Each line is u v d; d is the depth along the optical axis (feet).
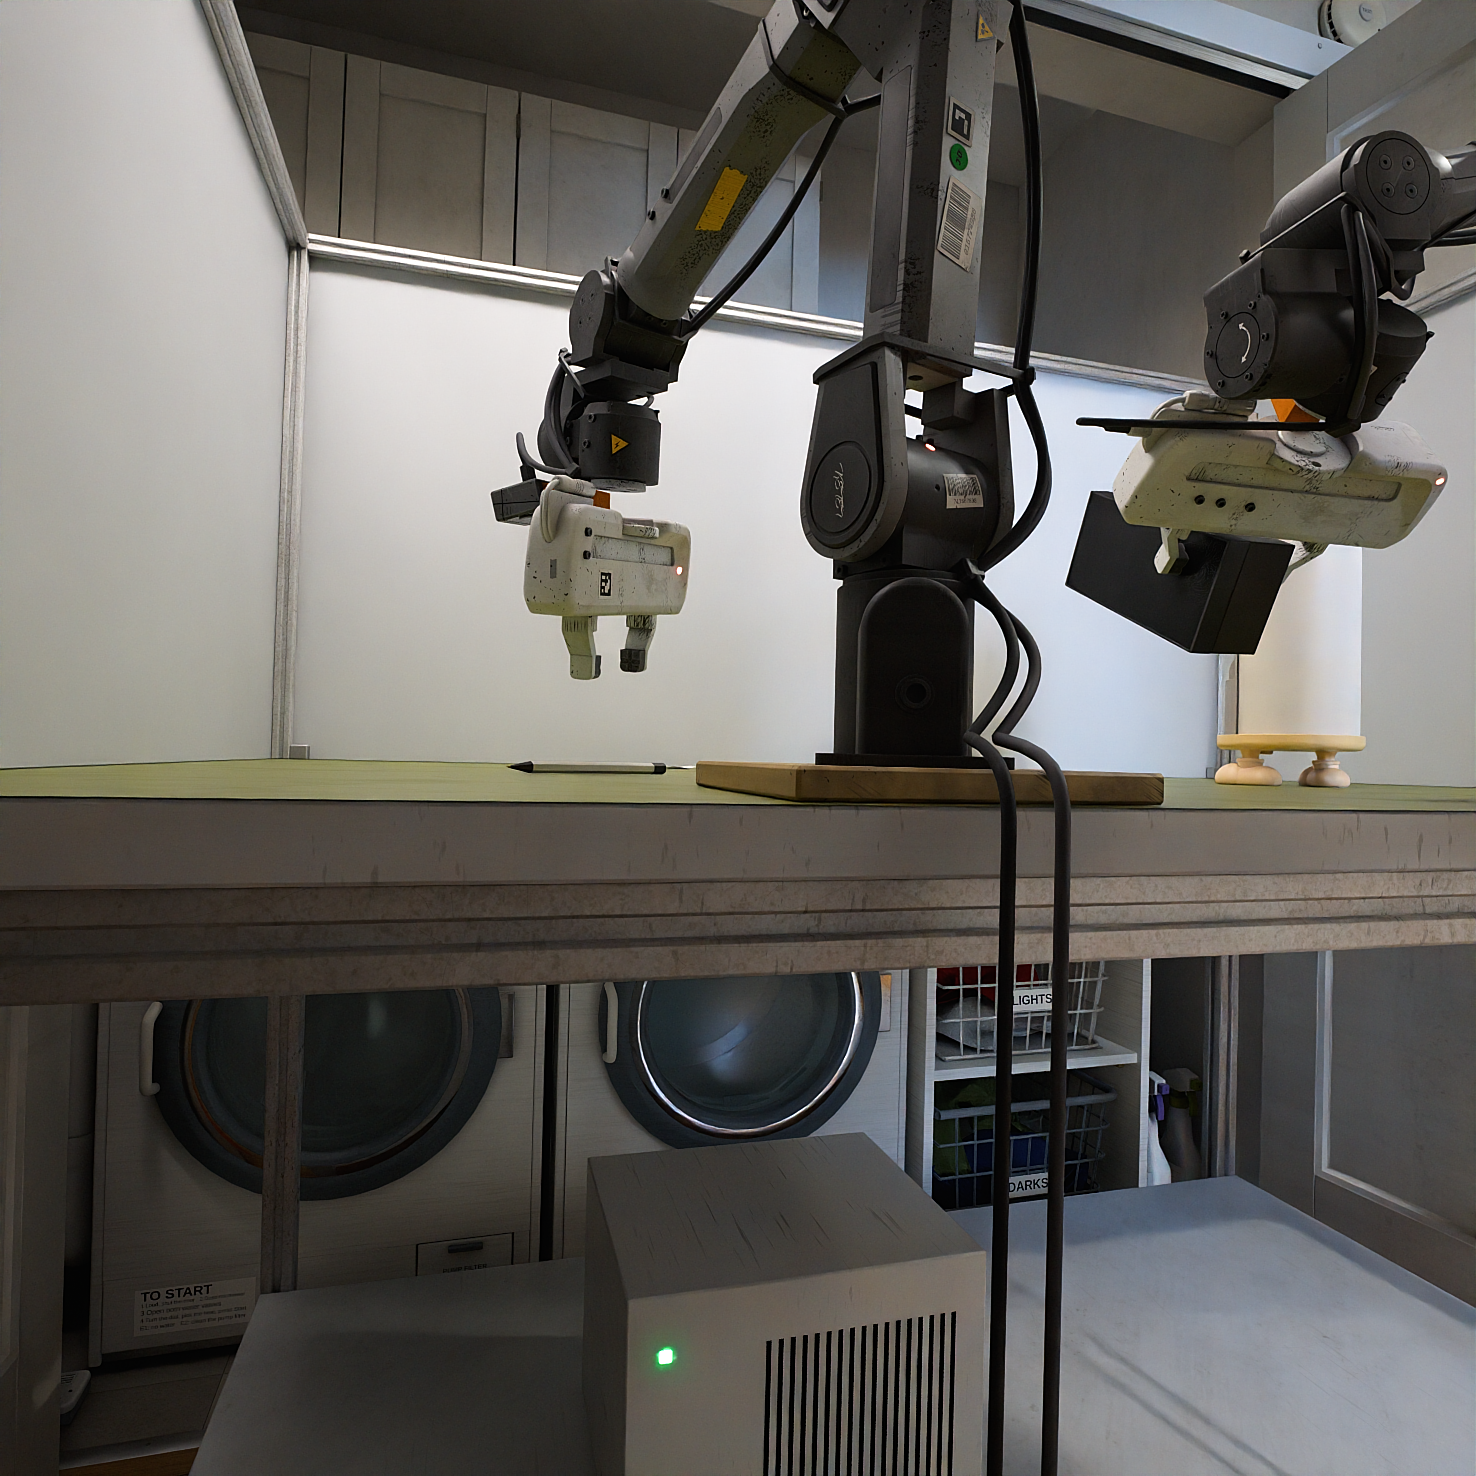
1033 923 1.204
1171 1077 5.862
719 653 4.162
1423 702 3.892
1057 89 5.181
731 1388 2.314
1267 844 1.236
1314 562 2.910
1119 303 6.909
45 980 0.879
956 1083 6.430
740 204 1.884
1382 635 4.079
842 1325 2.398
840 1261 2.447
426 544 3.823
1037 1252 3.932
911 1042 5.303
